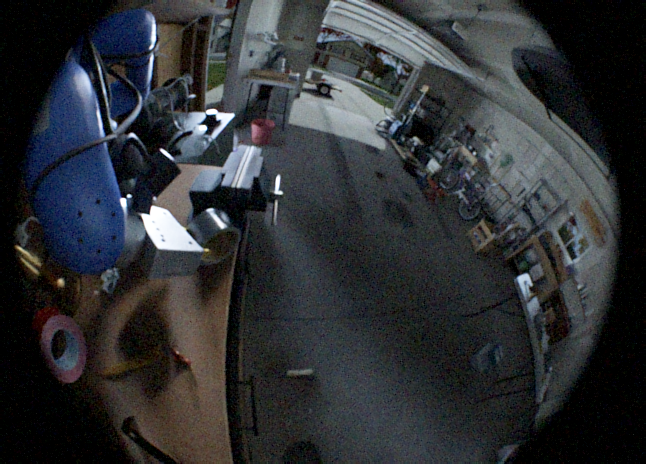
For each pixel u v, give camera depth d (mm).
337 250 1472
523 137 2137
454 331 1264
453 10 638
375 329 1140
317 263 1347
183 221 342
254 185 321
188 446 93
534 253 2033
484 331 1332
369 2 1149
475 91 3144
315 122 3103
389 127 4090
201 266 302
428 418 717
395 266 1545
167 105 474
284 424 622
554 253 1517
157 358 168
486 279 1894
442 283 1588
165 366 173
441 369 1007
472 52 1322
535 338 535
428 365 1021
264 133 1983
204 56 778
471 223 2741
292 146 2283
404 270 1547
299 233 1466
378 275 1434
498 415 598
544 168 1730
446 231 2204
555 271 1372
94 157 53
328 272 1327
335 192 1922
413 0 862
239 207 394
